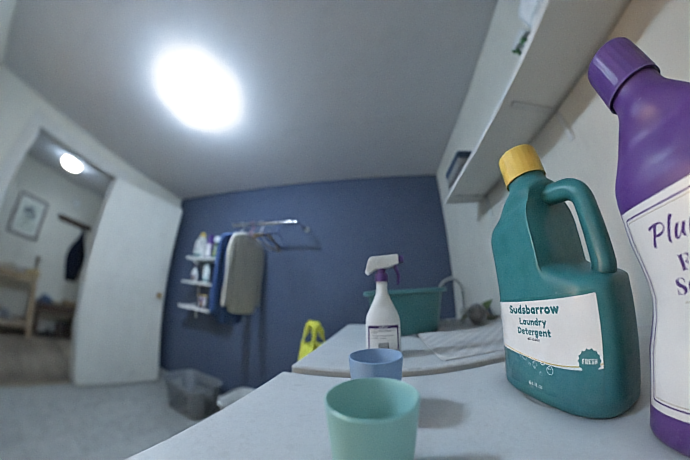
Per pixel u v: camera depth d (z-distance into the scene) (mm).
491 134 603
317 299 1630
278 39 775
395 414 115
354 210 1898
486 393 173
